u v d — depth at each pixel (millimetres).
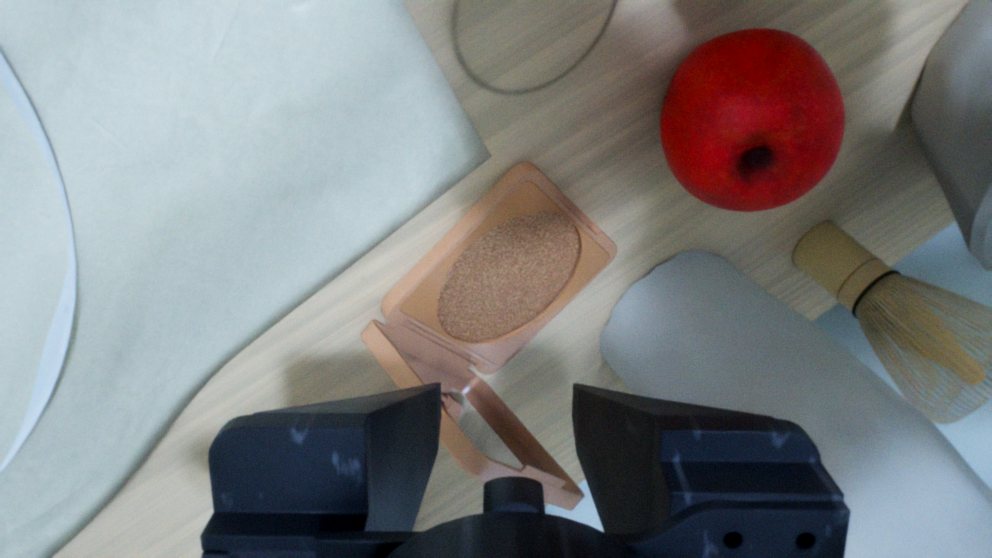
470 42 251
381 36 225
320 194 255
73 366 231
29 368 220
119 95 190
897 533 283
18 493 247
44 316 212
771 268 430
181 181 213
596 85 287
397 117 251
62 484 257
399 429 180
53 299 211
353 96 233
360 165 256
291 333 291
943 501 285
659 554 142
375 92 238
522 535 124
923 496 286
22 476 243
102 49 182
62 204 195
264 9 199
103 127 191
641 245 360
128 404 260
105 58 184
